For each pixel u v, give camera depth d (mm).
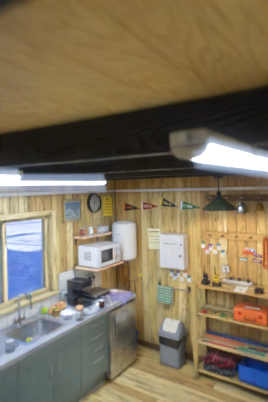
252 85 809
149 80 746
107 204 4963
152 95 866
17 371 2966
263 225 3924
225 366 3920
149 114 1002
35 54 595
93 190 4700
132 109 1013
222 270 4172
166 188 4622
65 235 4238
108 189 4990
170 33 526
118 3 440
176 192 4538
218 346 3917
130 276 5019
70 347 3503
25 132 1321
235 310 3818
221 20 492
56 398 3348
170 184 4585
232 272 4149
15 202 3618
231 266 4153
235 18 488
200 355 4432
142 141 1019
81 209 4458
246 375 3788
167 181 4609
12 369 2924
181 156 598
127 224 4652
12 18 475
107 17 474
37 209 3866
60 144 1216
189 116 930
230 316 3935
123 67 663
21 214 3673
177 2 441
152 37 537
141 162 1968
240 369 3824
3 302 3604
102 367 3945
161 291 4634
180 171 2705
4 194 3483
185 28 511
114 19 479
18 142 1347
